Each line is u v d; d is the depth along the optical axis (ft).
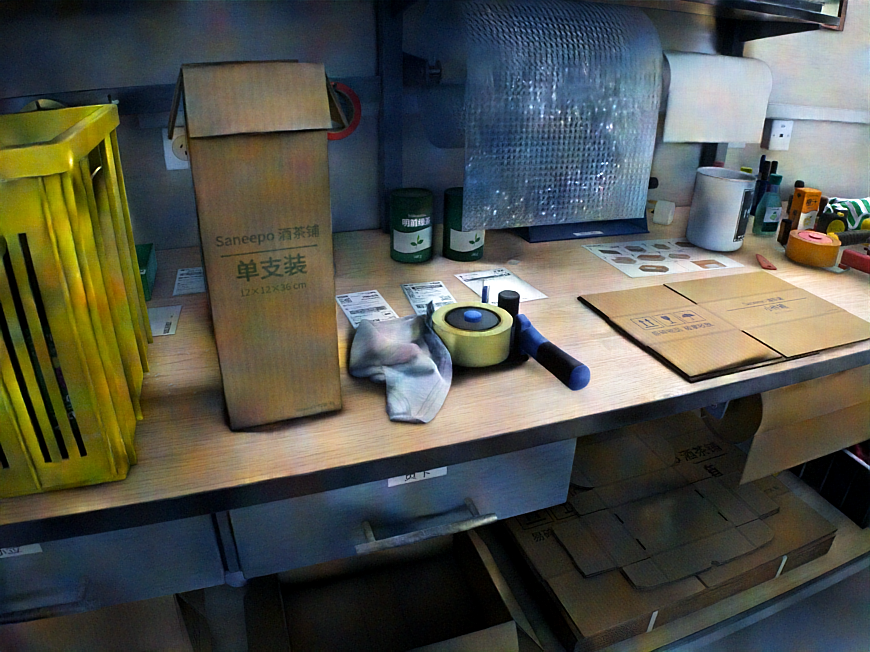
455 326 2.593
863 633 4.348
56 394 1.662
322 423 2.208
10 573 1.832
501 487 2.430
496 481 2.405
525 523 4.356
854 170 5.959
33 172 1.372
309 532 2.190
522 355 2.696
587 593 3.783
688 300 3.256
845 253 3.834
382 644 3.663
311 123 1.739
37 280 1.516
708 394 2.489
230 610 3.855
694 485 4.680
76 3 3.176
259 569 2.186
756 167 5.457
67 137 1.445
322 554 2.258
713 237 4.066
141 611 2.611
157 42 3.432
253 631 3.573
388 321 2.914
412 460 2.079
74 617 2.513
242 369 2.059
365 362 2.470
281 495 1.954
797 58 5.090
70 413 1.753
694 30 4.625
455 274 3.590
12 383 1.602
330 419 2.232
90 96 3.296
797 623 4.491
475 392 2.424
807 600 4.694
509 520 4.384
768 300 3.291
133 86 3.373
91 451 1.775
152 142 3.670
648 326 2.945
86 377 1.651
